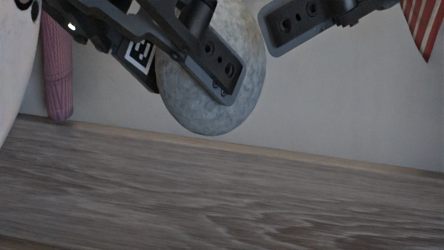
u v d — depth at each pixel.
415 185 0.838
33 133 0.927
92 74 0.921
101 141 0.909
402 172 0.843
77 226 0.932
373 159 0.864
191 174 0.891
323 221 0.866
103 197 0.919
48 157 0.927
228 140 0.897
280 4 0.524
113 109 0.922
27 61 0.313
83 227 0.931
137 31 0.511
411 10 0.752
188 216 0.899
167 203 0.903
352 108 0.861
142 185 0.906
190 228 0.901
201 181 0.890
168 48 0.516
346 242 0.864
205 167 0.886
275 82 0.875
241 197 0.882
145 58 0.595
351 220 0.859
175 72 0.558
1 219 0.954
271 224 0.879
